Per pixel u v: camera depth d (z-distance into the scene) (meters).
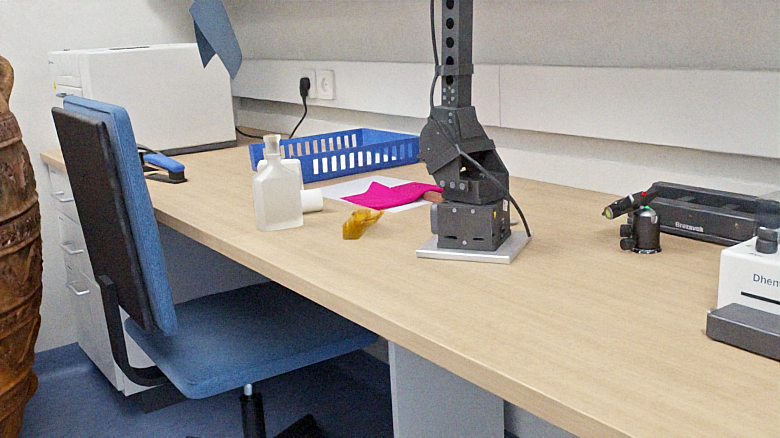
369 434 2.119
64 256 2.534
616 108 1.393
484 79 1.660
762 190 1.227
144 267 1.394
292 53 2.418
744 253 0.826
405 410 1.627
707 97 1.243
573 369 0.771
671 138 1.312
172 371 1.523
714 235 1.136
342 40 2.172
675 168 1.373
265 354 1.558
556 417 0.718
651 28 1.358
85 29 2.446
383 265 1.128
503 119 1.636
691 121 1.275
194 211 1.526
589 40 1.472
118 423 2.255
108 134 1.358
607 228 1.252
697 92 1.256
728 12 1.237
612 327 0.866
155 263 1.385
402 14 1.927
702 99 1.251
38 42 2.374
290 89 2.374
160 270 1.392
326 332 1.642
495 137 1.737
